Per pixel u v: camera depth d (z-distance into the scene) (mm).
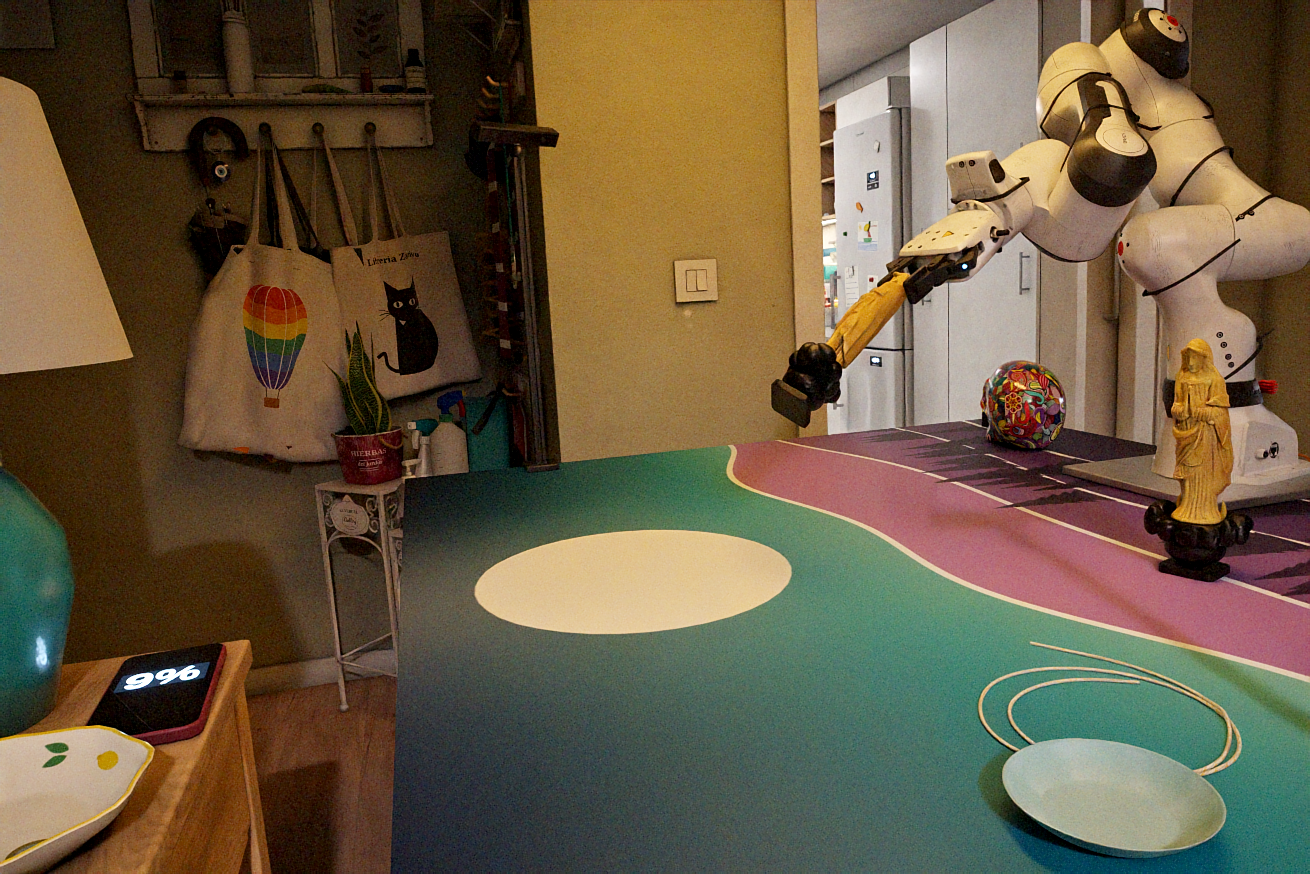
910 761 595
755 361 1938
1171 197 1302
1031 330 3527
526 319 1614
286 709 2377
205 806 584
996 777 570
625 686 733
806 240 1919
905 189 4265
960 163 1124
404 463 2126
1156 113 1329
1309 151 2156
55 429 2263
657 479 1520
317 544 2481
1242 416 1220
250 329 2190
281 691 2491
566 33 1735
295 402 2244
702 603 915
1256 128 2223
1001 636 790
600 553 1109
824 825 530
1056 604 857
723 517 1248
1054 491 1289
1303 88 2153
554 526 1250
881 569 990
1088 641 768
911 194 4278
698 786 580
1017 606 858
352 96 2265
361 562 2520
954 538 1089
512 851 522
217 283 2198
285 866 1703
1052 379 1565
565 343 1819
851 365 4803
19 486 593
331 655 2533
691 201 1850
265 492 2424
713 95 1832
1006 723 637
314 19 2279
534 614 910
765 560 1045
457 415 2537
